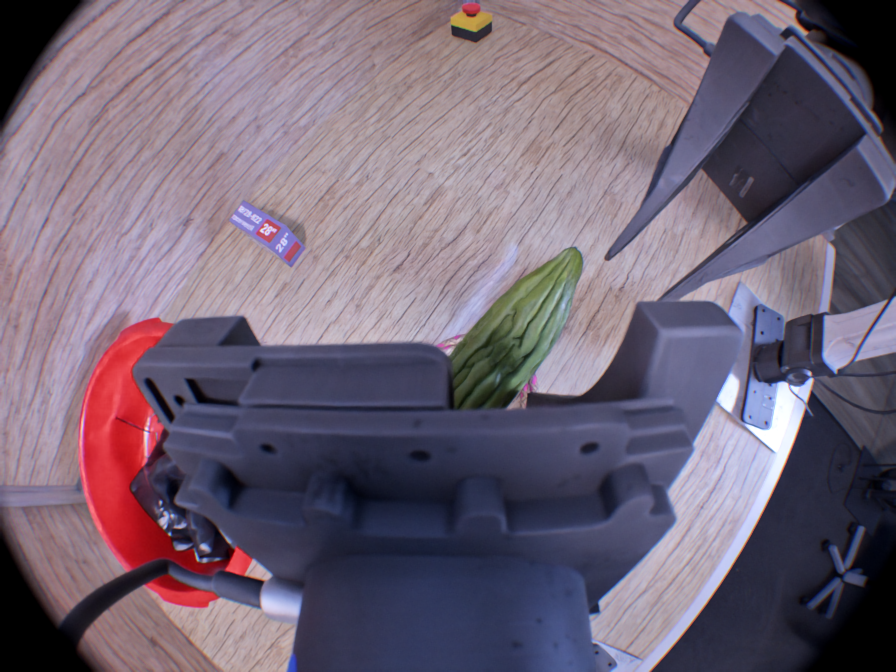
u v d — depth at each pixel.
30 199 0.220
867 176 0.055
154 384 0.057
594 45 0.627
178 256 0.524
